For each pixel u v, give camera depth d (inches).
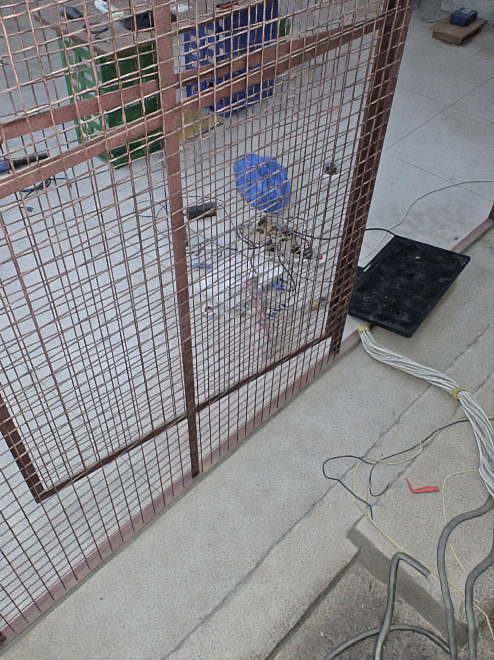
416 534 56.88
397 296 81.48
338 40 42.14
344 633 55.46
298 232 92.33
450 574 54.43
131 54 95.34
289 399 72.03
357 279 84.86
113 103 38.01
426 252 88.54
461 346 80.11
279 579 56.24
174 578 58.60
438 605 53.42
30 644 54.29
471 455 62.88
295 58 39.79
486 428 62.97
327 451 68.68
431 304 79.67
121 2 100.52
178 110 34.69
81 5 99.15
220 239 93.31
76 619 55.84
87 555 56.10
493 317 83.97
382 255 88.70
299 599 55.05
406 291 82.13
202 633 52.91
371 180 58.43
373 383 75.54
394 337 80.92
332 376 76.11
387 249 89.74
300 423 71.17
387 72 50.74
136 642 54.64
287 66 39.64
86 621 55.74
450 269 85.01
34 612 55.02
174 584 58.22
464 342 80.62
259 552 60.54
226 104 117.57
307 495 64.92
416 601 56.17
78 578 57.19
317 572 56.82
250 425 69.38
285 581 56.15
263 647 52.29
